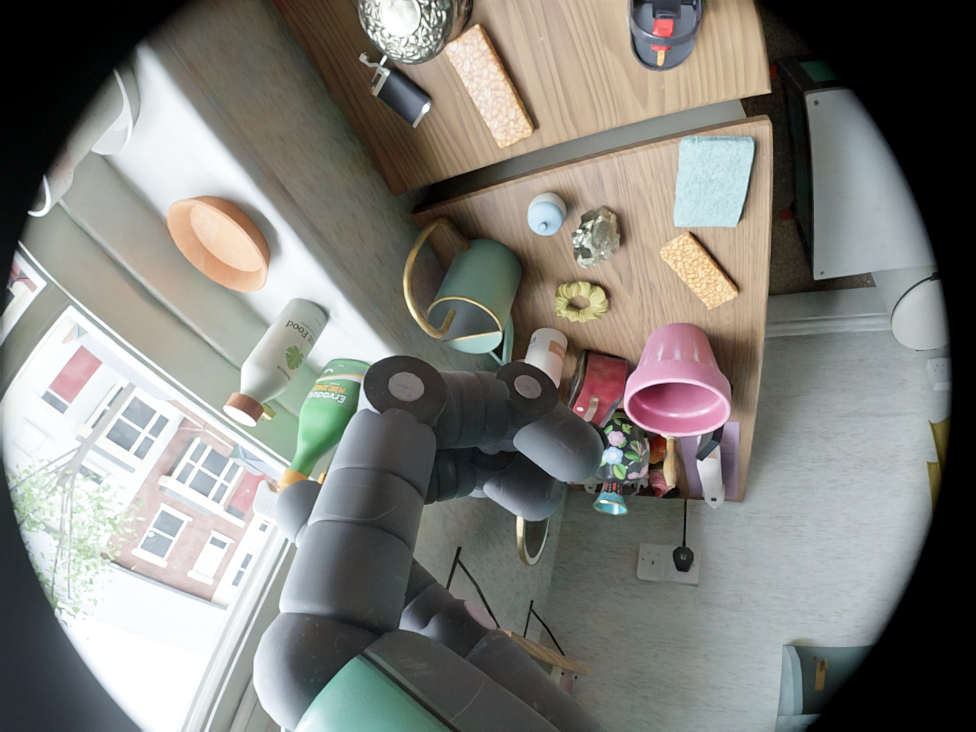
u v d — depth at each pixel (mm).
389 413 97
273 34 411
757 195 423
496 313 528
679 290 557
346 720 55
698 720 775
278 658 63
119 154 362
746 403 697
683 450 866
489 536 812
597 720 858
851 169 700
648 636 924
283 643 64
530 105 414
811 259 909
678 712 802
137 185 393
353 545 76
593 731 92
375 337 503
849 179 717
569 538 1156
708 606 907
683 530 995
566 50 362
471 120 444
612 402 665
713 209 436
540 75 387
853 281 1173
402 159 507
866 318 1114
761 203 429
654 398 641
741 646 827
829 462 966
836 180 731
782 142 951
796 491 966
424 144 483
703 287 525
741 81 335
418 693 58
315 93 468
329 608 69
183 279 455
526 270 607
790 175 1008
